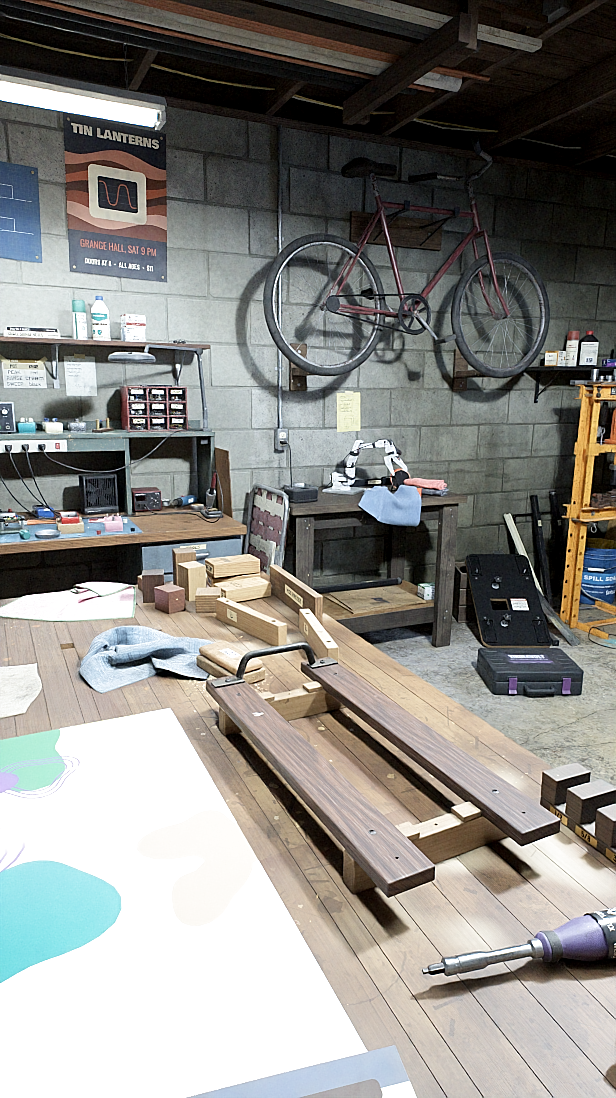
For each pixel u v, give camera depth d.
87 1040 0.509
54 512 3.152
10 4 1.874
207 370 3.378
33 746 0.904
